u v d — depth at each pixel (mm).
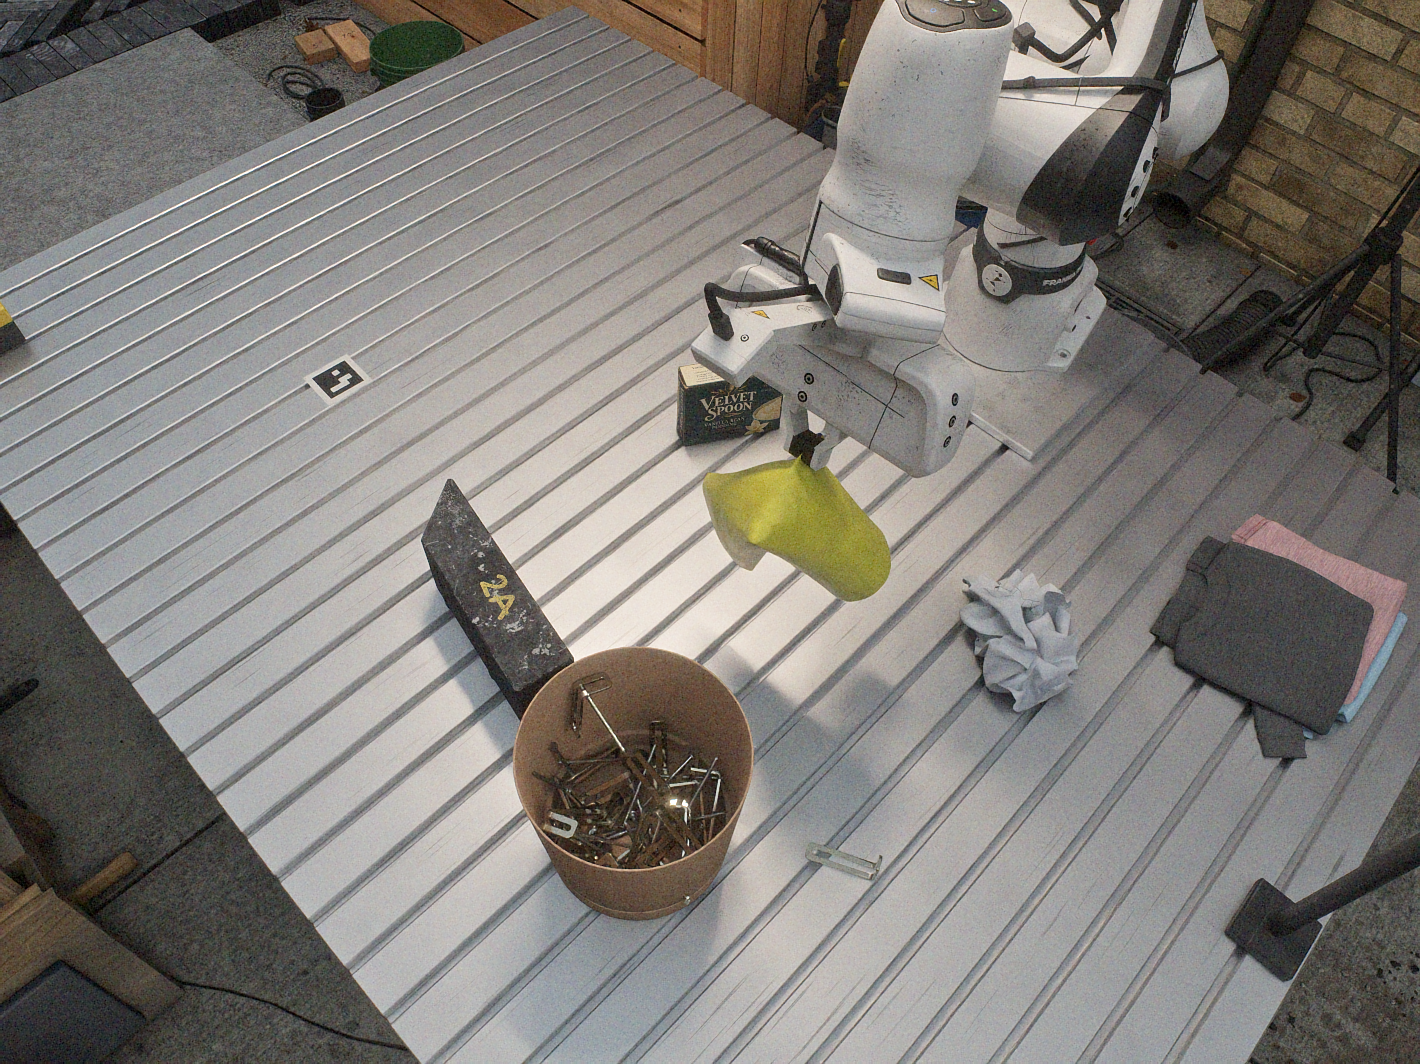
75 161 2551
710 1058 750
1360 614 956
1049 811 873
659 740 871
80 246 1259
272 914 1493
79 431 1081
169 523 1015
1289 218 2371
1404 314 2294
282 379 1135
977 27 537
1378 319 2349
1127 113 588
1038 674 927
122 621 947
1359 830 870
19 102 2708
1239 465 1130
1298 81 2180
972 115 562
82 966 1258
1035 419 1123
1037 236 1030
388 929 797
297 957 1459
